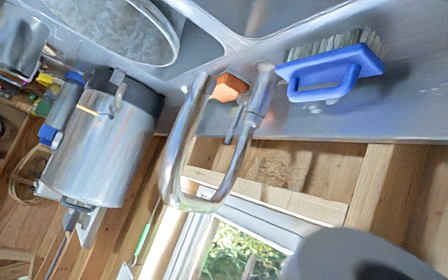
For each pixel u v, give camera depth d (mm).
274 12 492
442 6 323
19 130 2906
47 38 854
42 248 3019
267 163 743
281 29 452
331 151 596
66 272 1912
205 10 480
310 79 475
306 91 444
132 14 746
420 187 437
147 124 1034
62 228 2447
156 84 973
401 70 408
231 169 542
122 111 968
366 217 392
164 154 286
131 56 743
